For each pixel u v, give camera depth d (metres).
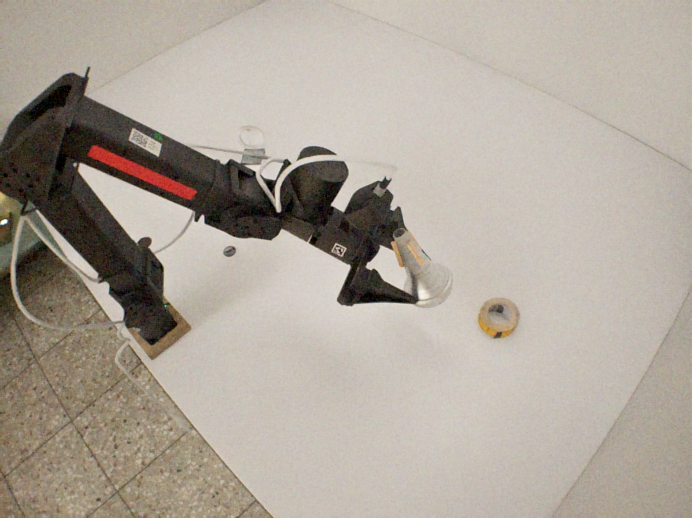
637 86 0.898
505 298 0.739
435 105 1.067
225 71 1.209
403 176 0.938
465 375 0.692
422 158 0.965
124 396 1.474
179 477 1.317
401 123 1.035
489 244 0.829
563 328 0.724
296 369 0.714
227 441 0.654
